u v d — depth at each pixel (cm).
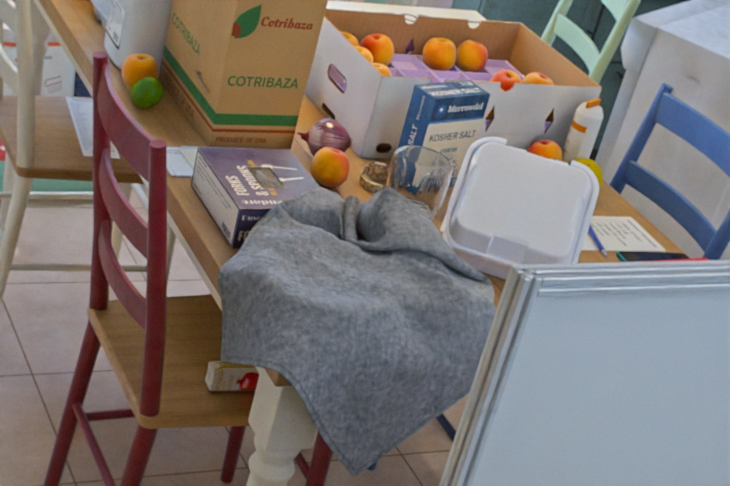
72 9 307.1
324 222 235.4
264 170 252.9
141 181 316.6
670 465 158.0
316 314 210.3
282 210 230.8
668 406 152.6
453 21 307.8
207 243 232.2
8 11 295.7
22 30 290.5
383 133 274.5
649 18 362.0
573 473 151.8
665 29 356.4
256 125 264.7
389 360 213.9
